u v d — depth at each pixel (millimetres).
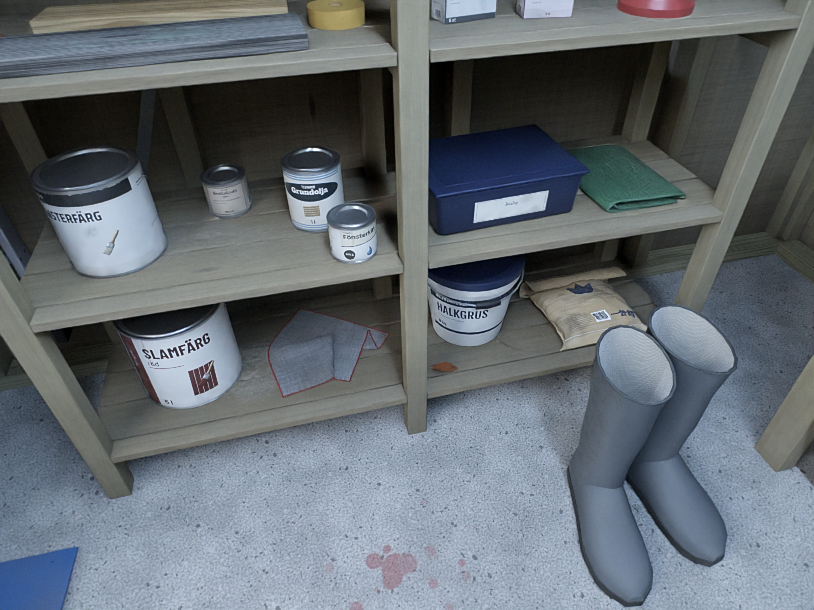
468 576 1075
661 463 1131
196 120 1215
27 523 1168
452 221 1054
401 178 897
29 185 1213
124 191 923
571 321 1357
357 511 1180
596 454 1044
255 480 1239
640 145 1367
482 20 894
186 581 1074
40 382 969
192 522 1165
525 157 1106
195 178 1222
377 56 768
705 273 1223
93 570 1092
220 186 1088
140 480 1242
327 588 1061
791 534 1132
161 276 987
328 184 1035
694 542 1066
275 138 1282
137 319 1133
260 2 914
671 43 1248
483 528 1148
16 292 875
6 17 943
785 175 1751
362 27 871
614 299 1394
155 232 1010
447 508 1183
